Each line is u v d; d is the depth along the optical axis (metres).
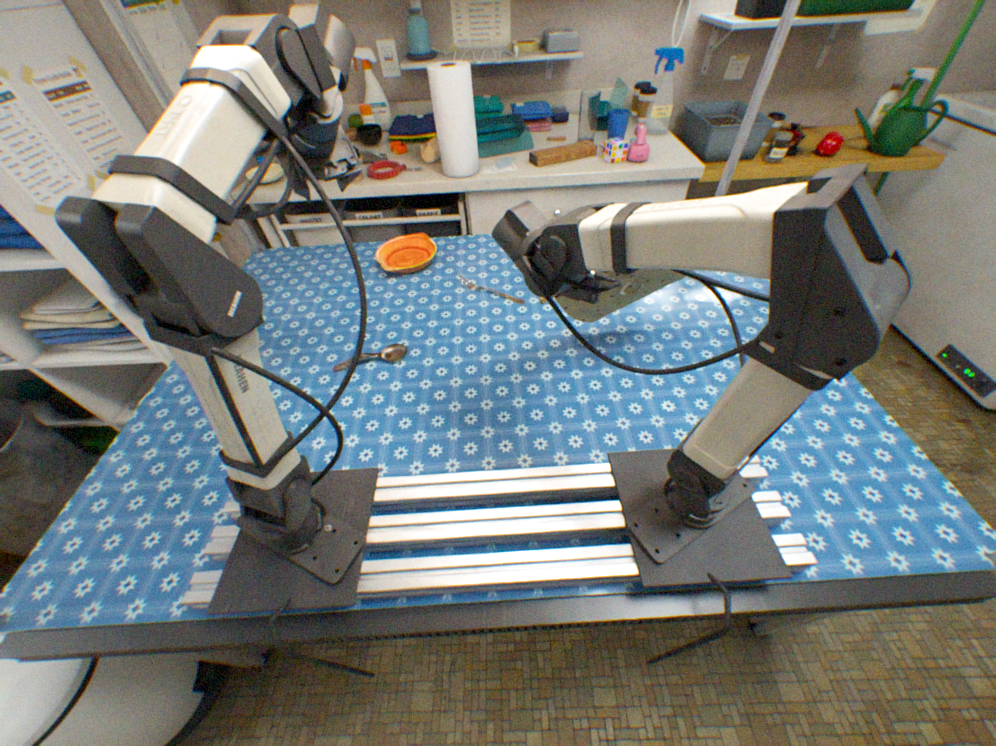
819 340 0.272
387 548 0.577
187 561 0.590
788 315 0.277
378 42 1.442
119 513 0.648
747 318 0.902
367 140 1.419
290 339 0.930
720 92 1.584
